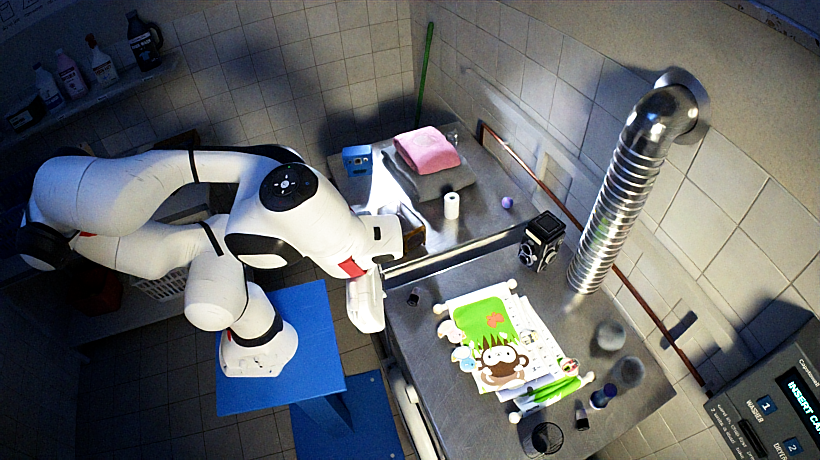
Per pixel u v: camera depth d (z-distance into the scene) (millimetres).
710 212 613
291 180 420
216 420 1655
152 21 1355
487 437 730
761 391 450
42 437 1260
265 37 1623
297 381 866
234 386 857
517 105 1194
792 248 442
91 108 1468
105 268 1869
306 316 992
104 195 405
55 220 411
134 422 1618
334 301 2123
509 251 1070
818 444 318
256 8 1512
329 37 1742
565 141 1019
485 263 1048
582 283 916
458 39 1416
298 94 1895
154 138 1727
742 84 468
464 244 1108
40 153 1462
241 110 1831
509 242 1193
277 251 451
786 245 453
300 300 1028
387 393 1741
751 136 483
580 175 950
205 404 1713
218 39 1539
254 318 758
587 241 839
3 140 1194
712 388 670
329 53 1801
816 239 392
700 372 705
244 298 680
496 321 912
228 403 826
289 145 2085
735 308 588
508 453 701
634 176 647
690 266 695
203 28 1475
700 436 714
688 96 557
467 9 1265
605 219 757
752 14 384
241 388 854
